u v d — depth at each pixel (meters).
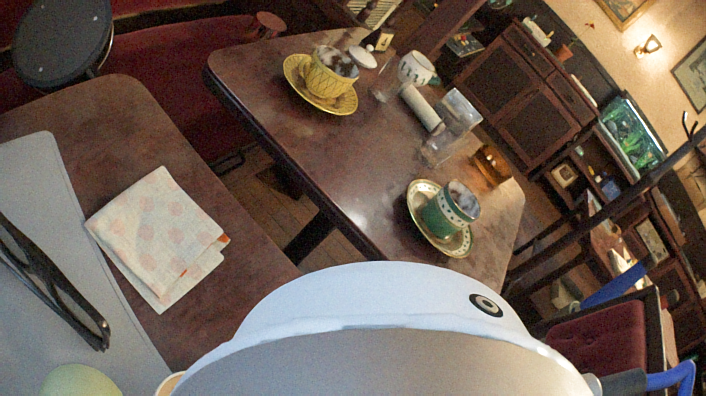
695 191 2.653
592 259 1.486
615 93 2.738
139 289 0.317
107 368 0.259
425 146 0.794
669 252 2.695
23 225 0.265
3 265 0.234
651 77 2.524
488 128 2.997
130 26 0.879
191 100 0.792
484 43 3.094
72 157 0.336
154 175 0.384
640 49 2.470
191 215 0.394
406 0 0.993
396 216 0.608
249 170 1.176
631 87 2.651
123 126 0.398
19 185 0.278
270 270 0.423
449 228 0.610
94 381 0.104
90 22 0.415
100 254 0.309
